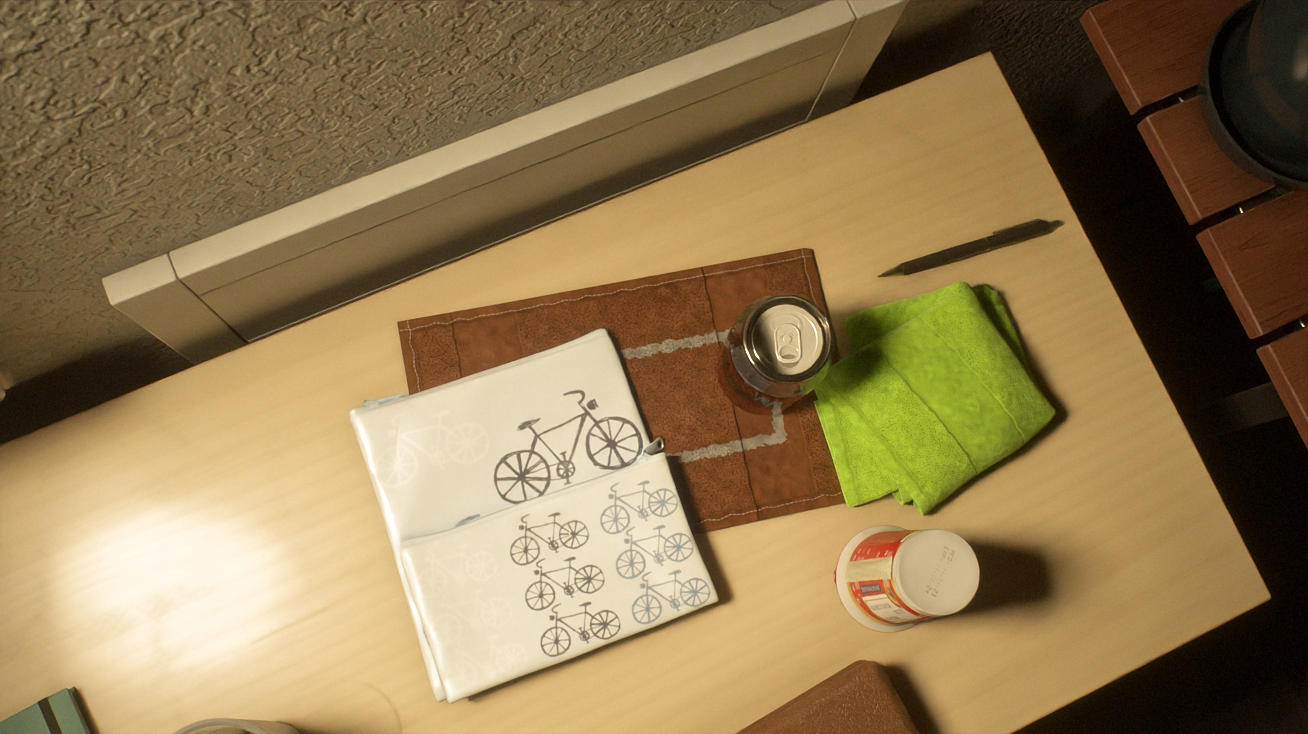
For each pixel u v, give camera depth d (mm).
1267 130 849
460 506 783
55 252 632
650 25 688
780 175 865
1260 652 1577
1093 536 829
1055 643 811
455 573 767
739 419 820
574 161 792
